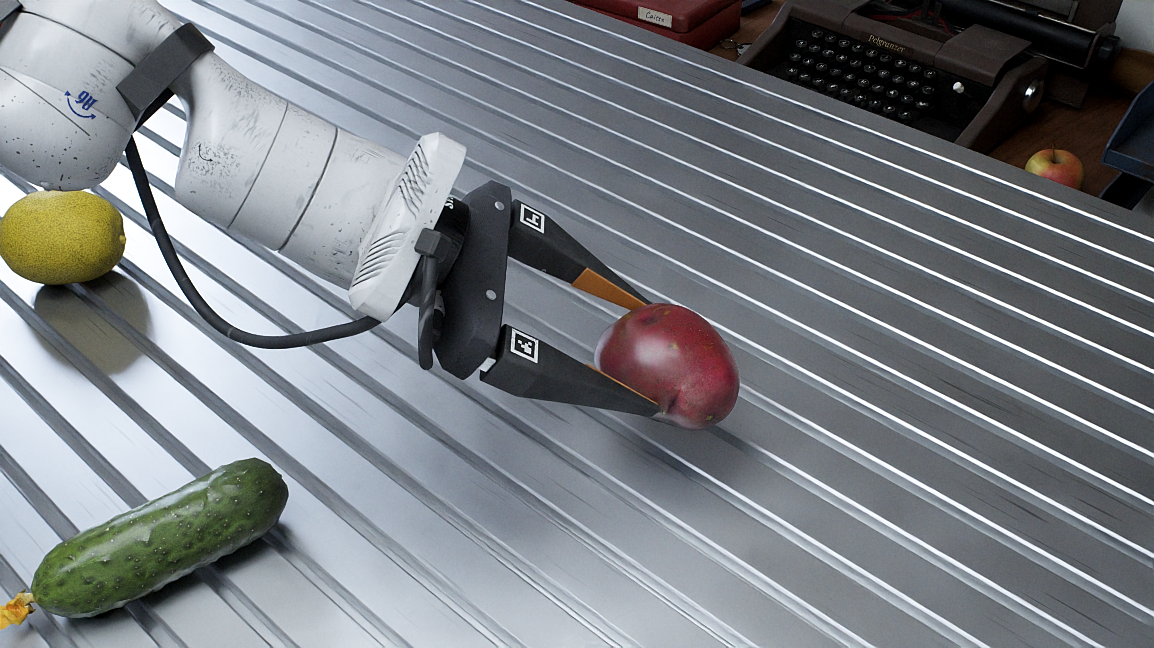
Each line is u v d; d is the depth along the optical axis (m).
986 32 1.214
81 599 0.546
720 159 0.936
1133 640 0.557
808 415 0.690
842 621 0.568
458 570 0.595
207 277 0.804
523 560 0.601
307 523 0.621
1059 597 0.579
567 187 0.901
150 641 0.558
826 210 0.874
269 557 0.602
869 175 0.916
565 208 0.879
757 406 0.696
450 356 0.529
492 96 1.026
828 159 0.936
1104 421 0.684
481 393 0.708
